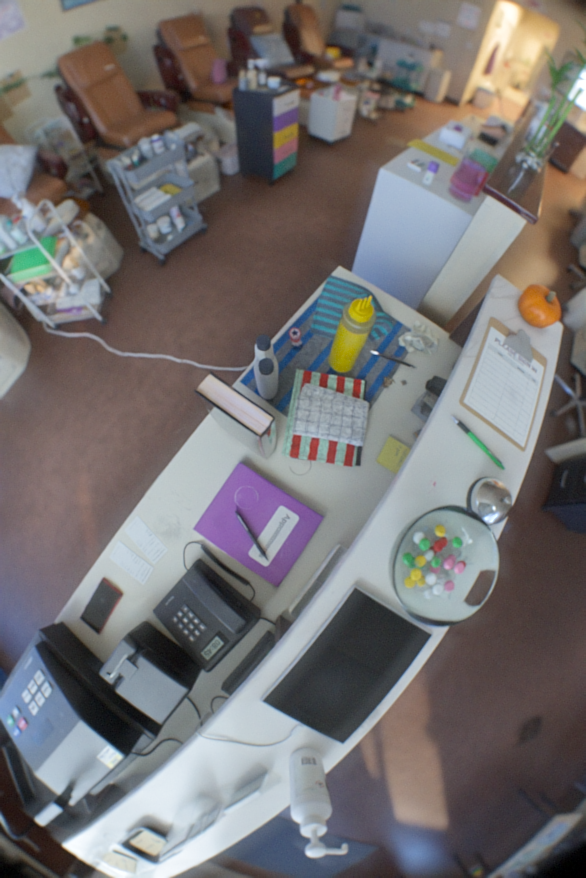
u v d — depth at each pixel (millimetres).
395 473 739
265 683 360
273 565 657
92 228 1619
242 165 2057
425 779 953
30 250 1212
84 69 1177
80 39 1143
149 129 1671
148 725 478
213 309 1768
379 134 2572
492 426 472
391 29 2469
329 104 1980
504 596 1287
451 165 946
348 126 2277
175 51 1556
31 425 1552
